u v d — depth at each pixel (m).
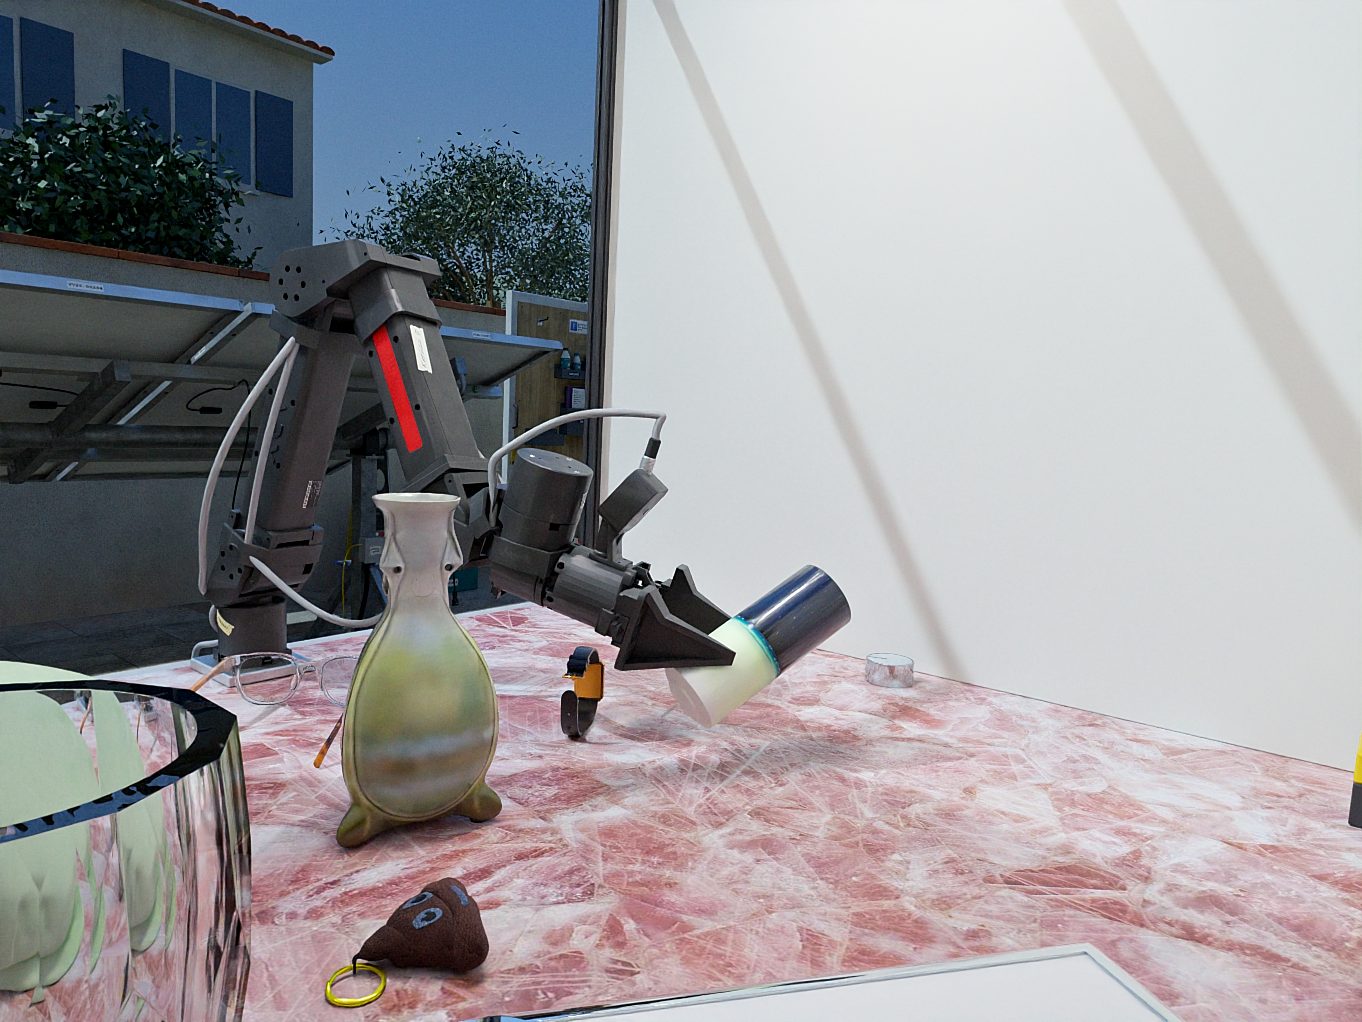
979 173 0.914
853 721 0.812
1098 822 0.624
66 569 4.437
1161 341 0.816
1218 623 0.799
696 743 0.739
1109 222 0.839
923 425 0.966
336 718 0.758
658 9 1.170
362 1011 0.395
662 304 1.191
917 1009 0.290
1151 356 0.822
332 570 5.543
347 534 5.597
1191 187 0.795
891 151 0.974
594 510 1.281
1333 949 0.480
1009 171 0.895
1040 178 0.876
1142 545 0.835
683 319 1.169
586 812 0.602
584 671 0.733
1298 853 0.591
